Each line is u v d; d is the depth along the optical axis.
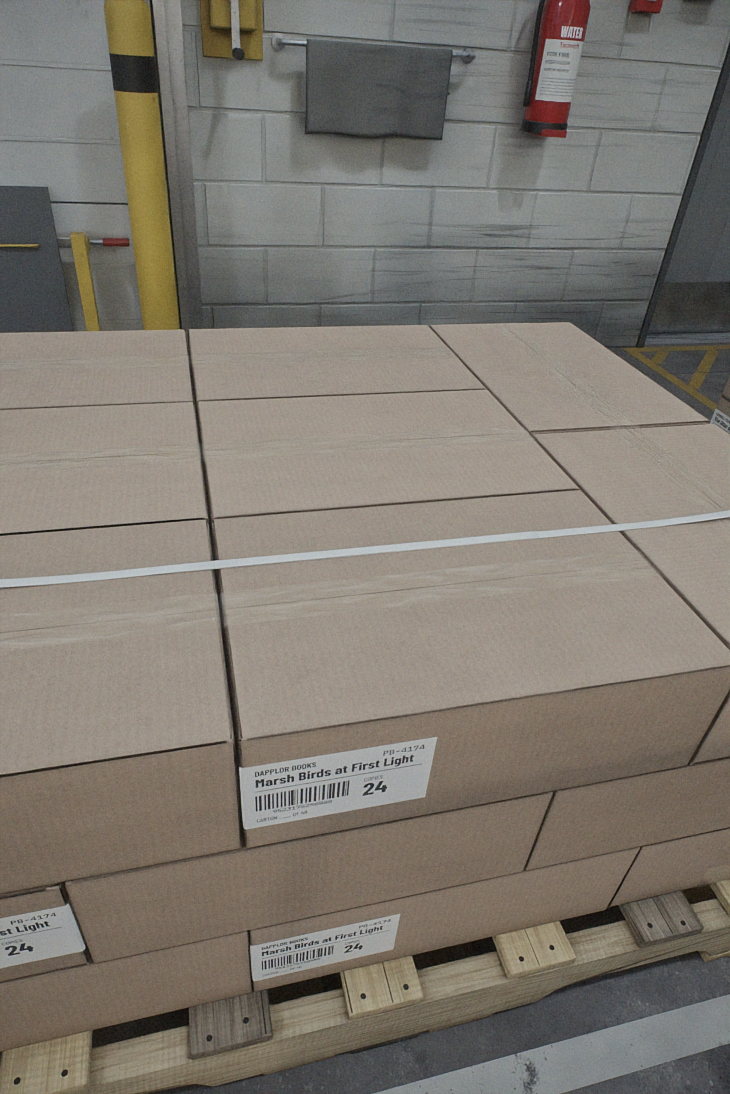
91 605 0.633
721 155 2.782
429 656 0.607
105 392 0.999
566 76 2.191
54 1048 0.737
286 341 1.211
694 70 2.432
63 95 1.999
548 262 2.725
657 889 0.895
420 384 1.095
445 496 0.826
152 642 0.599
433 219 2.523
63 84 1.984
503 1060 0.860
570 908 0.862
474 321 2.800
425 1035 0.877
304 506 0.789
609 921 1.007
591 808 0.718
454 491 0.836
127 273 2.319
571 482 0.872
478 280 2.701
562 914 0.867
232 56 2.004
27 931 0.605
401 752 0.579
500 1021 0.894
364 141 2.319
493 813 0.676
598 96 2.409
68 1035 0.746
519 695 0.577
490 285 2.725
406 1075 0.841
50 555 0.688
